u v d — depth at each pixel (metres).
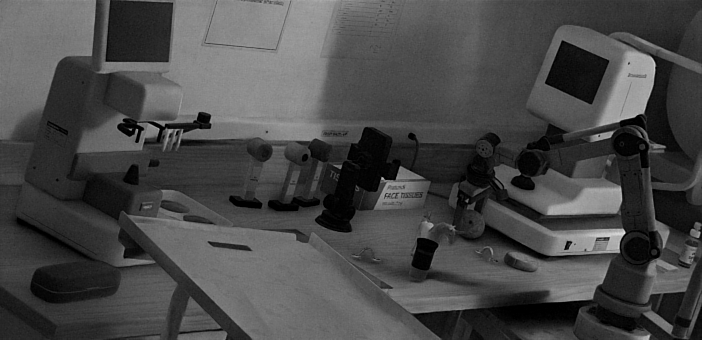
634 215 3.833
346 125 4.139
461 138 4.440
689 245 4.335
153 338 3.142
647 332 3.882
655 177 4.786
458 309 3.695
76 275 3.061
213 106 3.883
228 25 3.826
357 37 4.110
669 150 5.160
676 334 3.755
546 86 4.229
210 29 3.796
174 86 3.294
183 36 3.753
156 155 3.766
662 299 4.466
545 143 3.952
